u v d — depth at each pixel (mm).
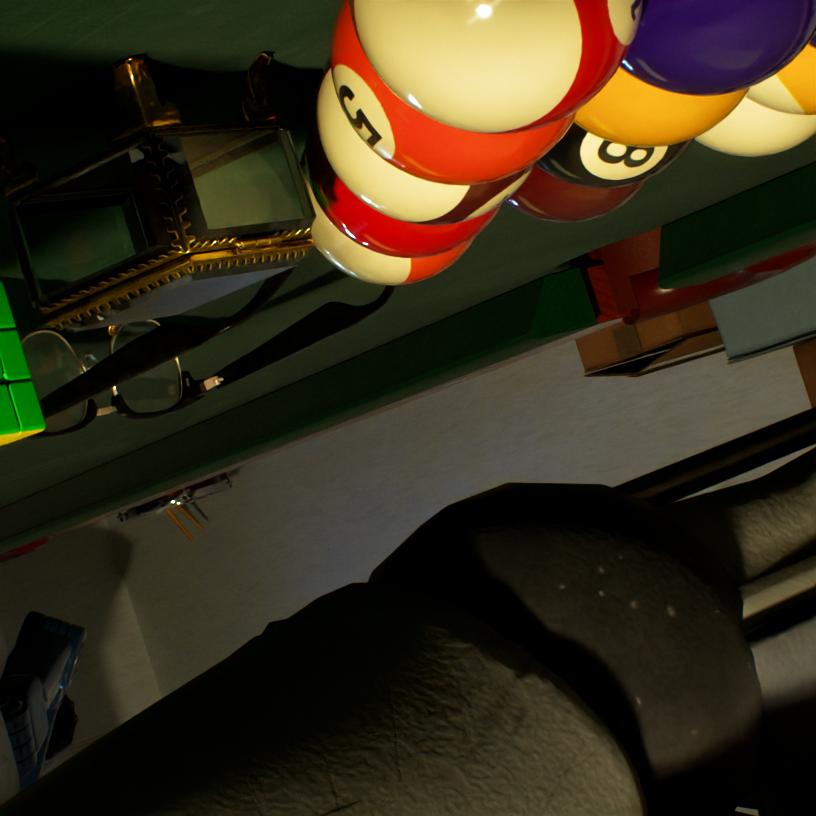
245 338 1268
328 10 520
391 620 103
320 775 94
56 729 4177
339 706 97
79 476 2079
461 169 463
